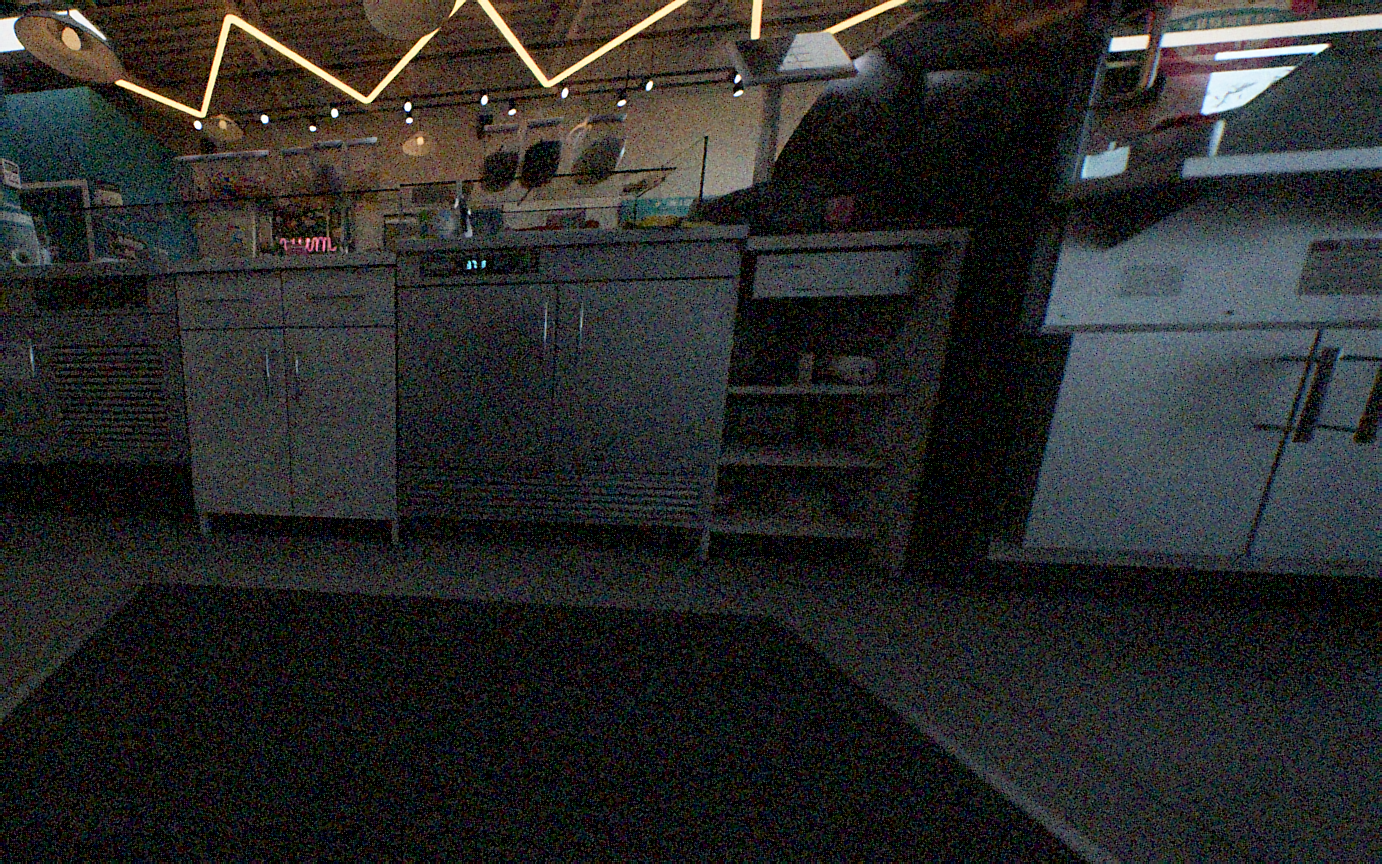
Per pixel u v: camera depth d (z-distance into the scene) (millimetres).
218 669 649
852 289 810
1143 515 700
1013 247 714
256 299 961
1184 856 405
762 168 1034
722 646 679
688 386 870
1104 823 433
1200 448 675
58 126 3294
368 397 963
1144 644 674
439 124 4318
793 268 817
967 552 775
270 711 574
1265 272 657
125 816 450
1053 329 706
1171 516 695
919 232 765
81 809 458
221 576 907
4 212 1083
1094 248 680
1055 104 667
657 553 973
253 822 442
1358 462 652
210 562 964
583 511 947
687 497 954
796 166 1120
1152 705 566
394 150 4413
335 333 949
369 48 3997
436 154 4367
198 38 3795
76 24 1396
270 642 703
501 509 970
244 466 1031
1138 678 609
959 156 784
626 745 519
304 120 4483
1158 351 663
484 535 1073
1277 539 681
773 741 522
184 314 989
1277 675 611
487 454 948
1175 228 663
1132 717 549
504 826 435
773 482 1017
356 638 709
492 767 495
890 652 665
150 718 565
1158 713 554
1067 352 680
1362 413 642
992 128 739
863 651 668
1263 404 656
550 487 948
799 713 558
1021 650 665
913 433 822
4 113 1836
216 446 1032
